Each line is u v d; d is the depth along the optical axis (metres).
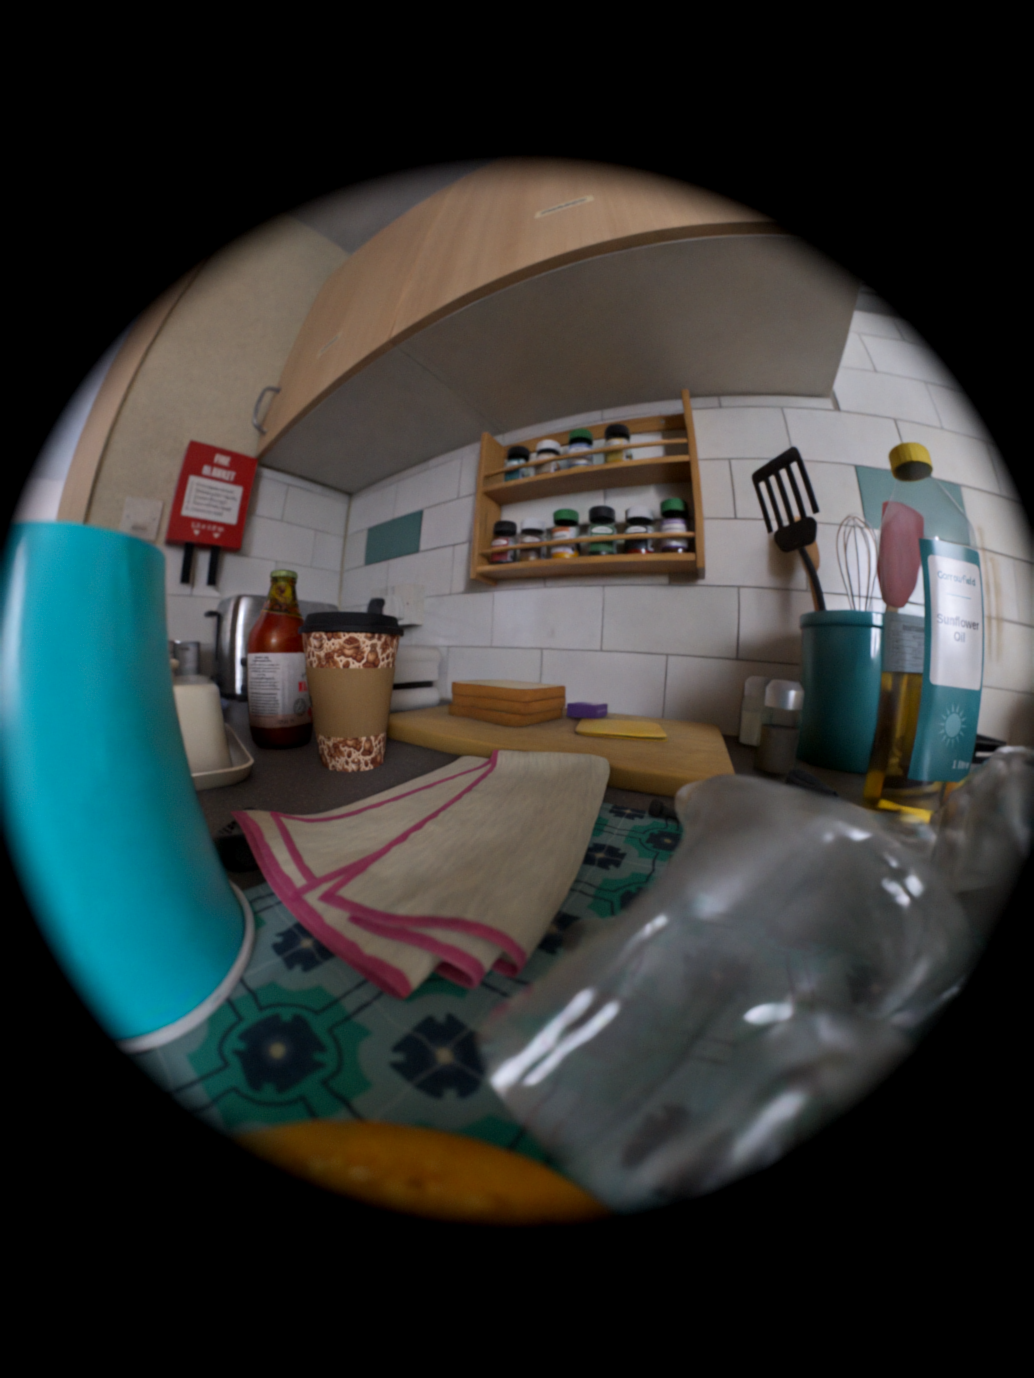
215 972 0.051
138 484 0.363
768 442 0.362
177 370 0.329
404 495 0.719
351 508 0.827
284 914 0.089
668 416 0.424
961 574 0.102
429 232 0.284
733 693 0.432
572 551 0.491
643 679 0.496
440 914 0.088
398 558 0.733
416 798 0.194
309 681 0.231
